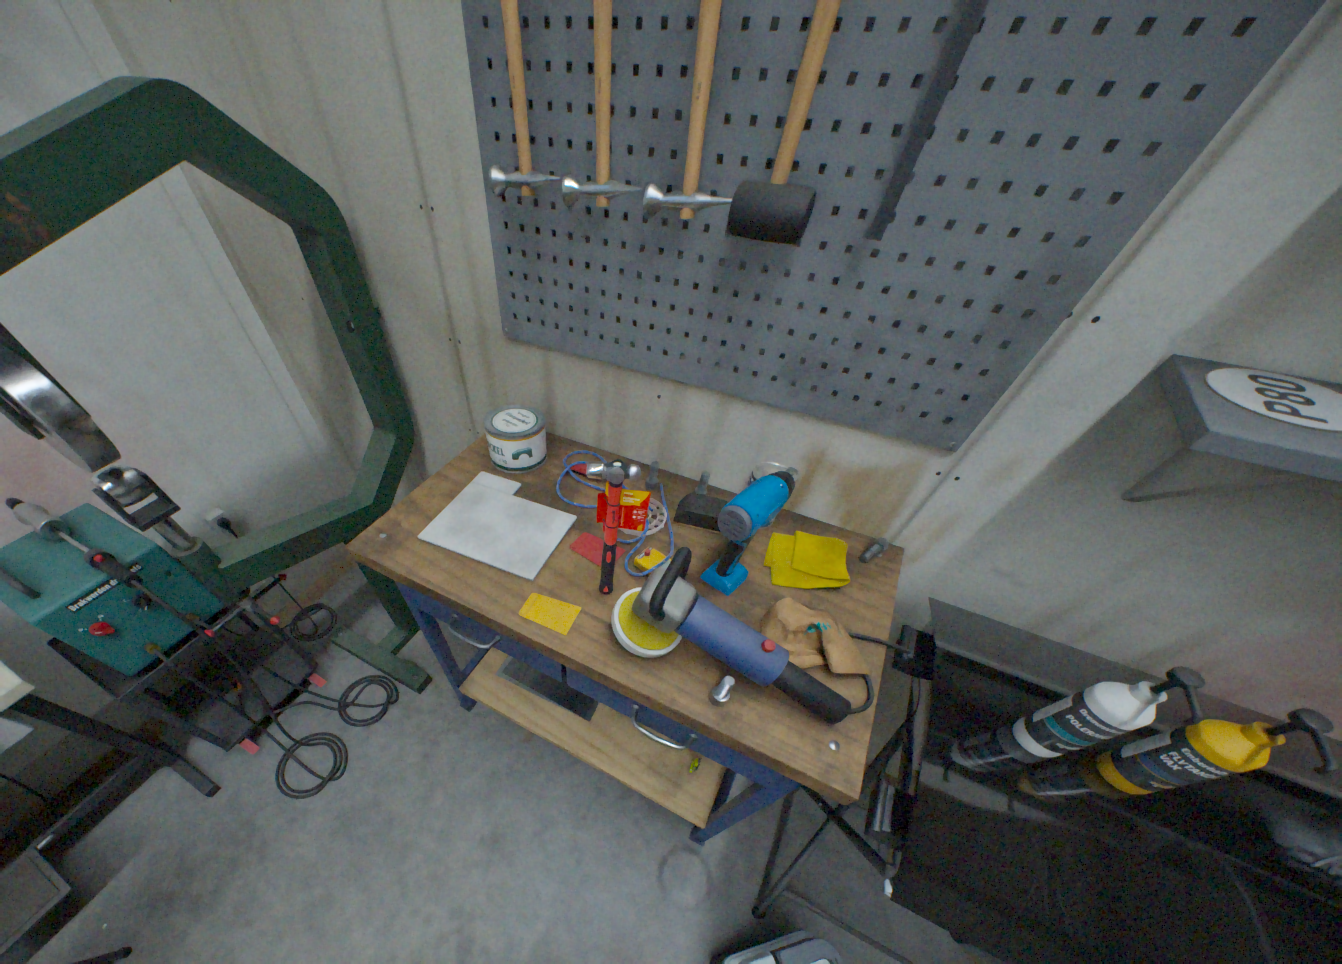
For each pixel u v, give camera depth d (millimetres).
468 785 1517
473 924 1286
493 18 640
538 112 692
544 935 1270
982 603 926
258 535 1170
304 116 894
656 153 658
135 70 1009
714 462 999
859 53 509
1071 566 794
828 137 565
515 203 803
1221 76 419
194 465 1451
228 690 1603
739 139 606
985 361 644
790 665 661
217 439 1478
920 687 791
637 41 587
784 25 521
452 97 746
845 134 557
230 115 973
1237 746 498
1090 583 798
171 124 702
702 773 1352
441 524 952
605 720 1454
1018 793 608
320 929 1279
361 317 1099
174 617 1181
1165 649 816
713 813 1238
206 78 939
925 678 786
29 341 1055
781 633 757
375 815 1461
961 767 629
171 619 1176
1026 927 541
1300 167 439
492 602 836
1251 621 722
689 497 950
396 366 1286
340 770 1547
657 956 1242
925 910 560
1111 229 510
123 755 1579
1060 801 601
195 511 1509
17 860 1230
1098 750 642
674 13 555
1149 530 702
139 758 1420
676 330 823
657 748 1398
